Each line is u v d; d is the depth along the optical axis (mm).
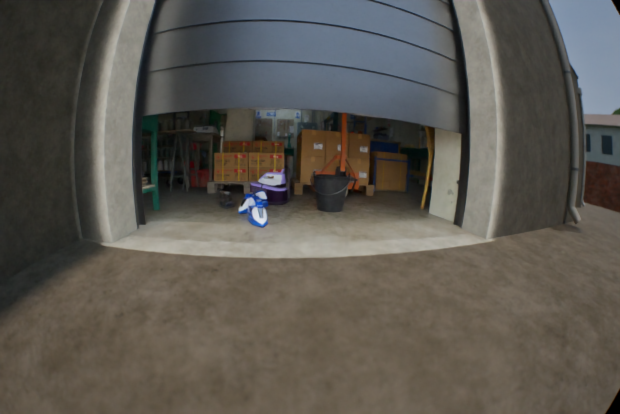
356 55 1026
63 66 454
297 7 932
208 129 2775
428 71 1076
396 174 3021
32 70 271
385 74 1068
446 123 1156
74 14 370
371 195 2586
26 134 338
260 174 2482
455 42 1041
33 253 397
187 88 975
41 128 423
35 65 277
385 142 3277
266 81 1018
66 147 610
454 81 1102
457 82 1105
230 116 3008
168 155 2824
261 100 1034
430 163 1709
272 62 1002
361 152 2505
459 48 1051
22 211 350
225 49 951
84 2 390
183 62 935
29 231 386
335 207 1621
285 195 1898
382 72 1056
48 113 447
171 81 954
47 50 313
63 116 551
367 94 1081
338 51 1013
